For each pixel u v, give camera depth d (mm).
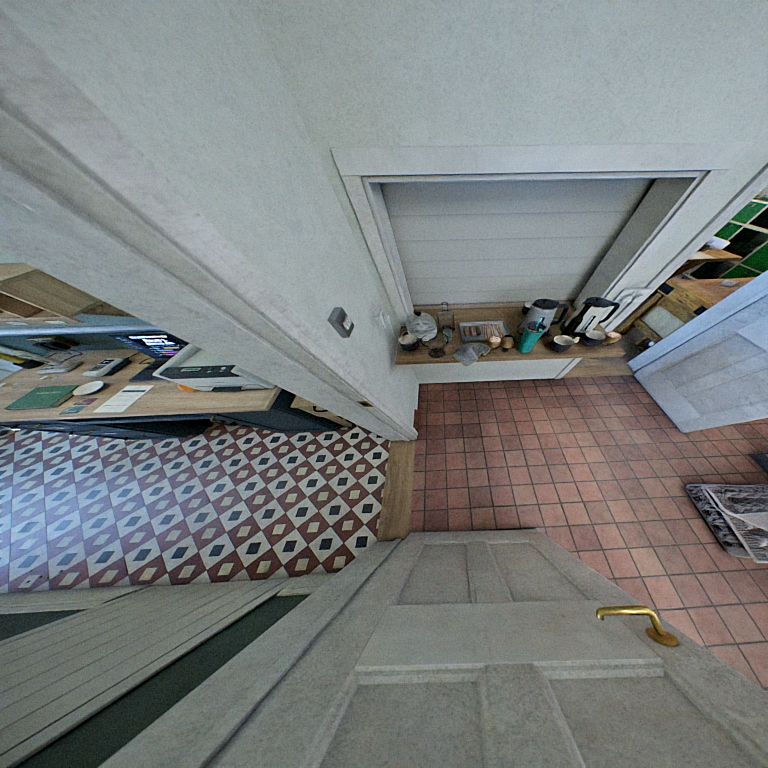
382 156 563
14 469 1491
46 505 1341
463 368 1746
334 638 432
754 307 1197
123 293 299
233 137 330
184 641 683
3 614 917
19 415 981
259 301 340
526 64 454
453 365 1690
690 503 1321
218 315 334
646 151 579
